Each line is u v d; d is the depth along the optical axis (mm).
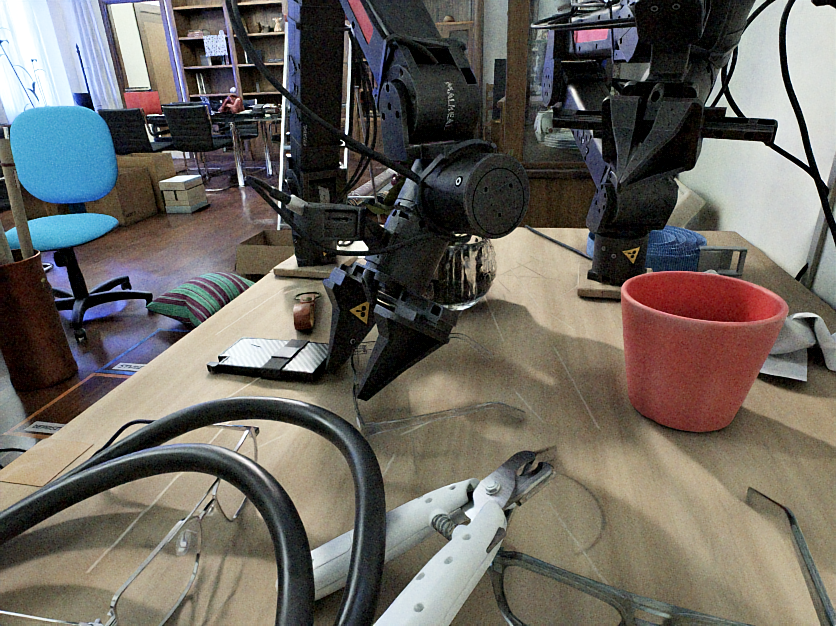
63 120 2537
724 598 274
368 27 448
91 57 7738
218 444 406
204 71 7596
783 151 631
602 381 470
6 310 1853
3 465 1585
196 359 533
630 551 303
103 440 416
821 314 579
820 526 315
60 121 2535
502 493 273
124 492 361
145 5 8642
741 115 624
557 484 354
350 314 493
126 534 327
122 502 353
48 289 1959
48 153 2544
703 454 377
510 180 394
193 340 573
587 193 1385
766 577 285
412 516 278
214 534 325
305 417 344
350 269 522
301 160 661
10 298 1844
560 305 626
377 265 441
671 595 277
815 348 505
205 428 426
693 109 401
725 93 621
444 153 399
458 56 431
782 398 436
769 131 393
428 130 422
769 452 376
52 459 395
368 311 504
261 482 278
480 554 237
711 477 355
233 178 6280
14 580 299
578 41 688
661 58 433
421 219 436
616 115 426
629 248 620
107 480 311
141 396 473
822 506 329
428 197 421
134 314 2608
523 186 402
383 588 285
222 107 5407
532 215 1436
